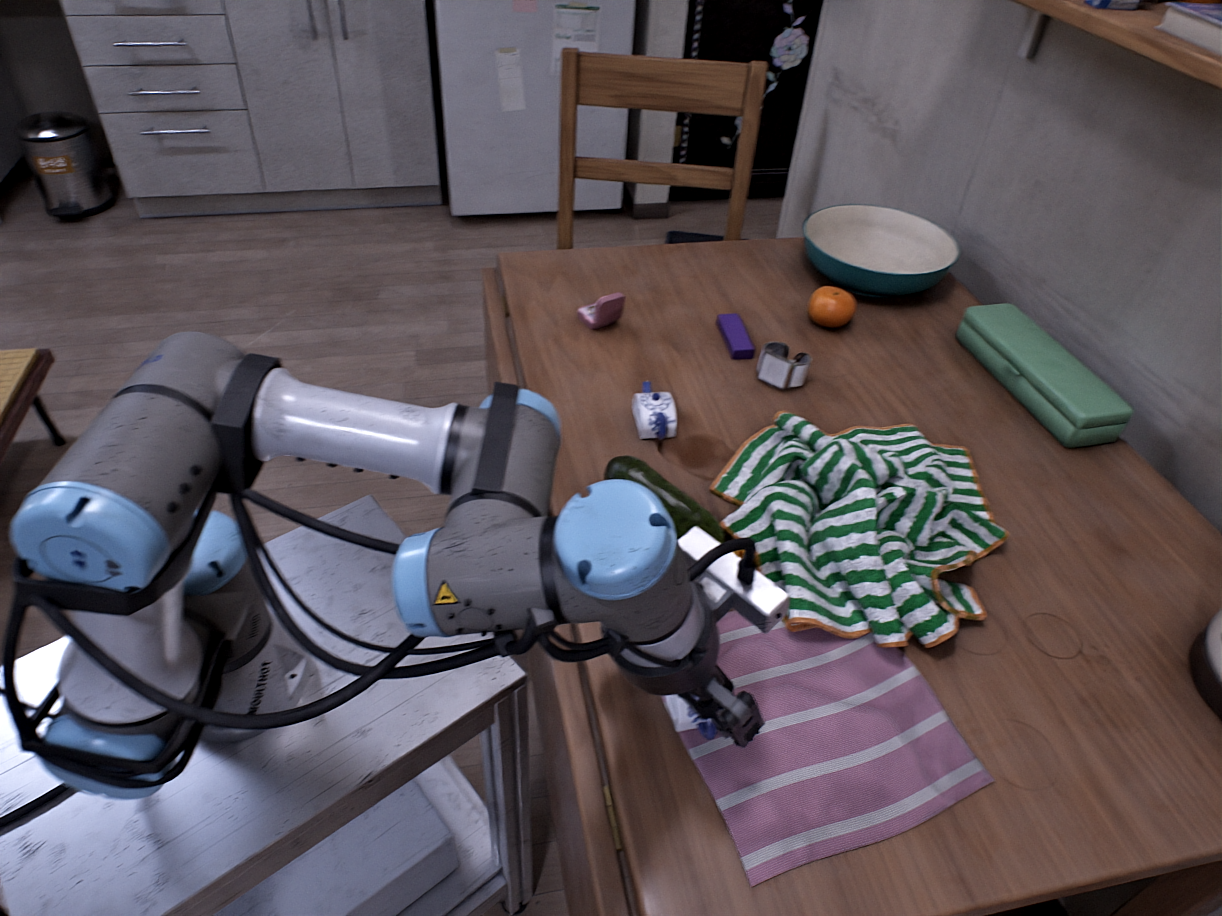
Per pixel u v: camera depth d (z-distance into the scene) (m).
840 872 0.581
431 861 1.053
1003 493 0.894
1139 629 0.759
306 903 0.986
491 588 0.445
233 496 0.519
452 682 0.823
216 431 0.497
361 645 0.502
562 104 1.668
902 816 0.612
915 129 1.387
